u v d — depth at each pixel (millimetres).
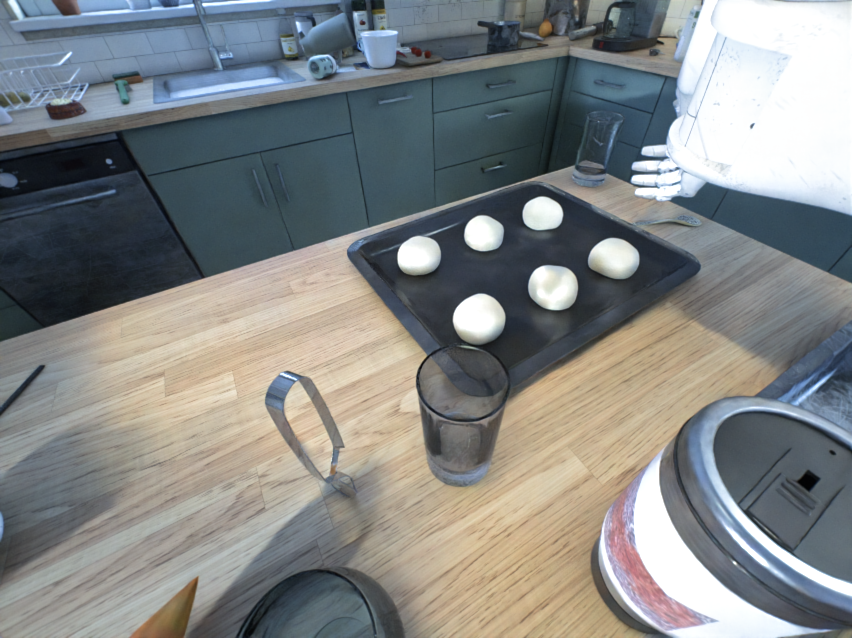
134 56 1502
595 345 413
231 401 374
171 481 317
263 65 1642
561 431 340
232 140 1359
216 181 1415
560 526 284
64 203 1174
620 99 1693
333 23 1478
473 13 2055
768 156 202
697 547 141
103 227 1314
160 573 269
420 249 495
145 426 356
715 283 484
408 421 352
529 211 579
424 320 449
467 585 258
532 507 294
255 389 384
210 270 1614
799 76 174
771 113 191
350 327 445
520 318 447
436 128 1738
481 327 397
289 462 327
